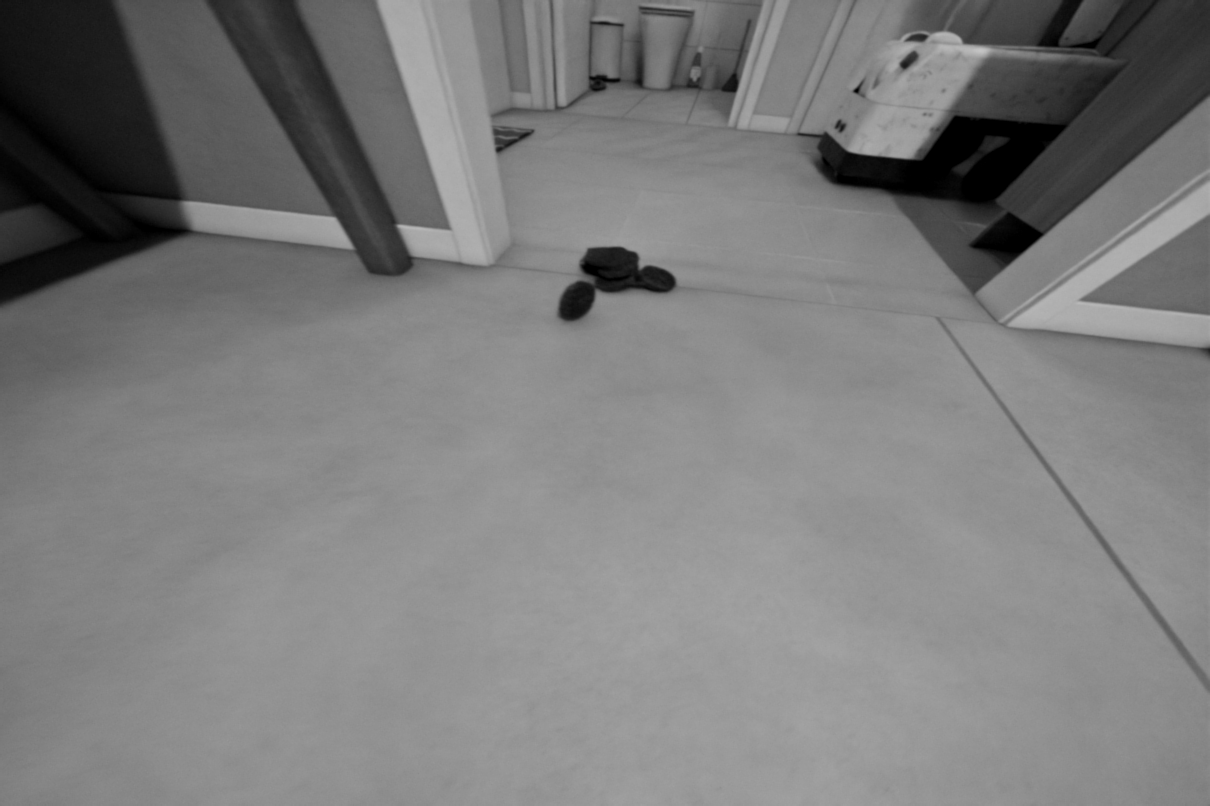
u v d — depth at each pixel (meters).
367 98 0.520
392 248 0.650
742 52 2.850
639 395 0.506
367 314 0.598
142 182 0.686
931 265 0.860
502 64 1.742
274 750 0.249
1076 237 0.594
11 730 0.248
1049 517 0.410
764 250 0.863
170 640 0.287
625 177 1.198
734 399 0.511
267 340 0.540
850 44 1.577
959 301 0.746
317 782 0.240
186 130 0.592
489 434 0.444
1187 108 0.591
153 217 0.742
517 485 0.399
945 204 1.197
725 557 0.358
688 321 0.639
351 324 0.577
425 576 0.330
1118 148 0.673
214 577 0.320
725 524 0.382
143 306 0.578
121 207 0.732
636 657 0.298
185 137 0.602
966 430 0.496
